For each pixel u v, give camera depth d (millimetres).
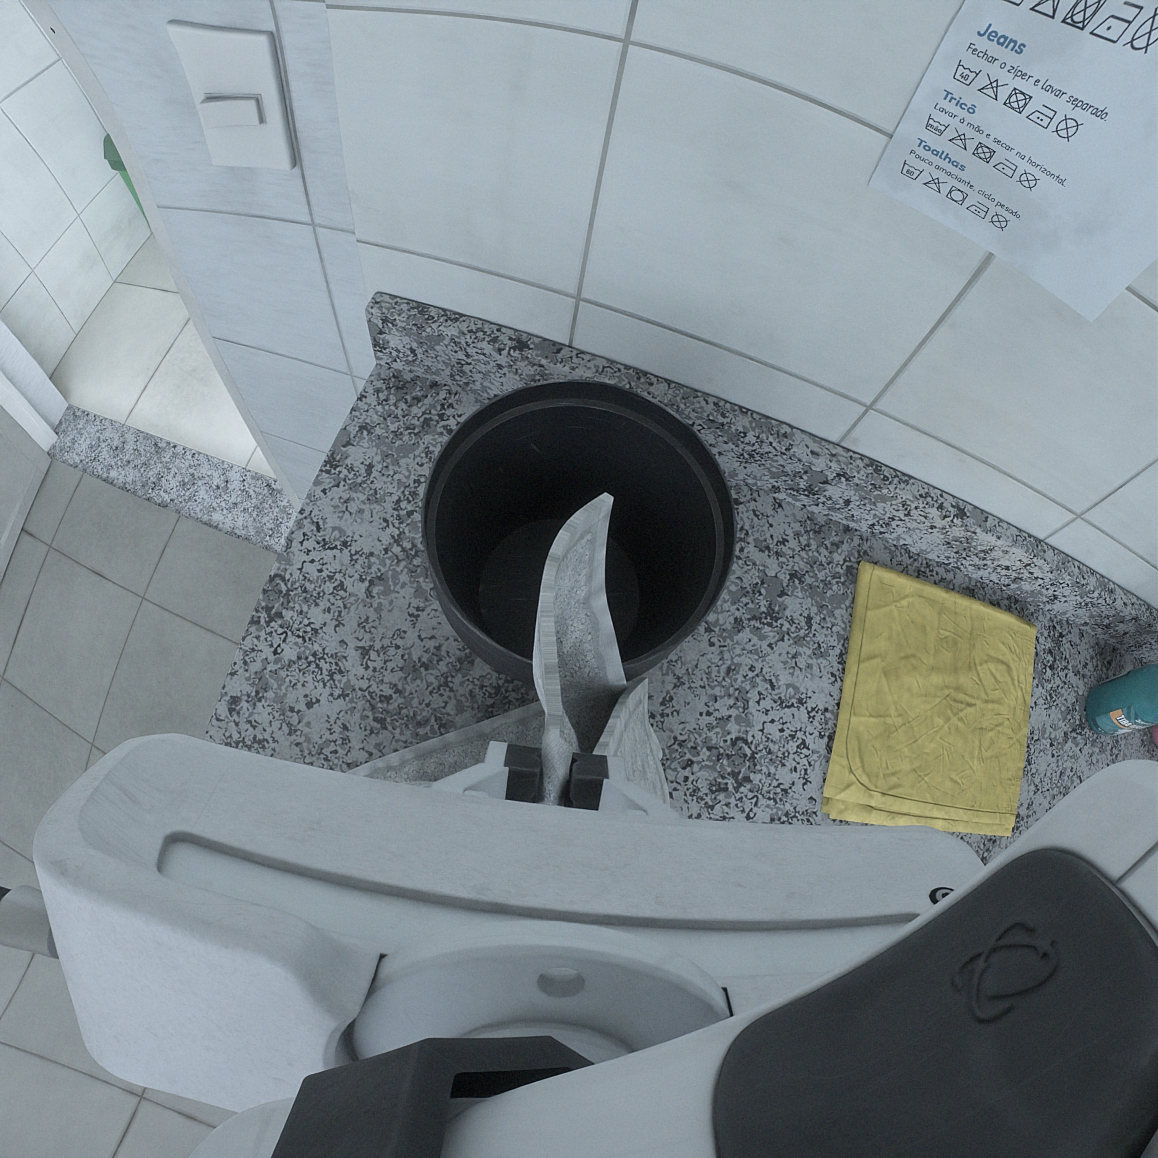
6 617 1228
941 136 232
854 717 487
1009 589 533
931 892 121
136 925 74
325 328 561
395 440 520
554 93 288
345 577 482
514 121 312
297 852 113
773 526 533
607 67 265
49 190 1154
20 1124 910
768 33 220
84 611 1271
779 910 117
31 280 1216
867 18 194
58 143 1125
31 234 1158
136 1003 78
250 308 558
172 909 76
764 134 277
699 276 384
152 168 390
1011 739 492
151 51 289
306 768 143
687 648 495
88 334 1493
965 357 359
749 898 120
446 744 450
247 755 142
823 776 475
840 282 349
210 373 1490
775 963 104
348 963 86
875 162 266
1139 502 384
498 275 435
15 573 1265
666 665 489
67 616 1260
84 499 1351
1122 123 187
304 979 76
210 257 495
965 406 396
